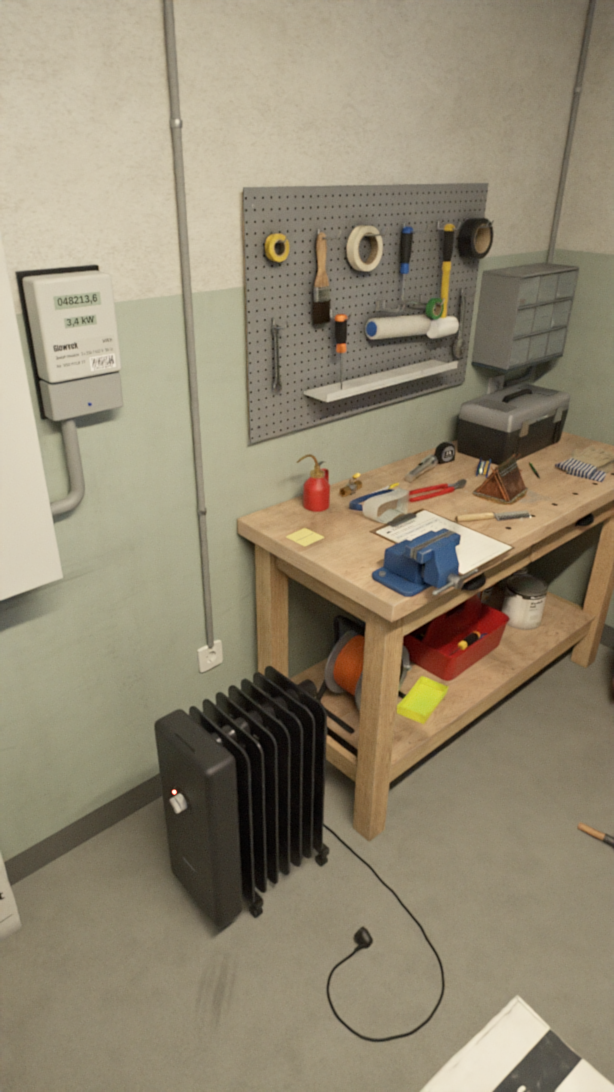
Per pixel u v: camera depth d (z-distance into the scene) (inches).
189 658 83.46
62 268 56.82
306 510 81.86
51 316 55.16
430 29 73.03
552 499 85.32
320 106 67.69
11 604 65.31
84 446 64.34
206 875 68.04
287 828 71.86
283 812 71.38
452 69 77.01
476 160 84.78
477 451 95.99
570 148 94.73
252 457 78.42
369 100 71.22
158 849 82.28
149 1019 66.07
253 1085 61.47
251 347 71.62
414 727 86.57
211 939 72.89
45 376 57.40
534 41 83.89
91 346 58.21
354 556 72.52
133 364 64.59
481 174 86.28
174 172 60.51
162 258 62.67
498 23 79.01
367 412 88.43
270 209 67.13
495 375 104.15
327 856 81.72
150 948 71.99
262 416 75.97
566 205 99.87
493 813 87.39
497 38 79.75
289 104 65.41
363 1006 67.30
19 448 53.58
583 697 106.51
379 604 66.08
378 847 82.87
